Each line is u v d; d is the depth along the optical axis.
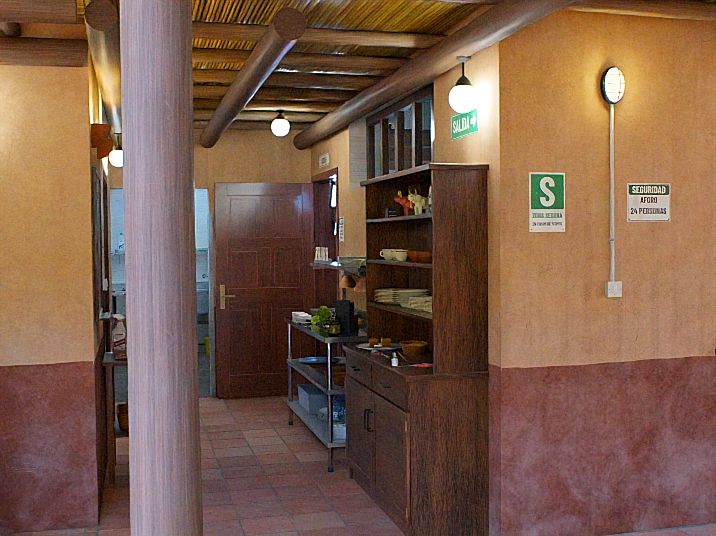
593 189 4.347
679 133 4.464
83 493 4.629
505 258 4.236
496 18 3.800
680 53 4.454
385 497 4.679
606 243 4.374
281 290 8.487
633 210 4.404
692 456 4.539
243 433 6.900
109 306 7.022
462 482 4.373
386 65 5.415
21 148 4.502
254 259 8.413
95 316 4.803
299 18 3.945
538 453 4.310
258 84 5.069
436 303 4.310
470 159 4.579
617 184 4.381
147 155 1.507
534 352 4.290
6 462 4.525
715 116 4.517
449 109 4.868
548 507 4.333
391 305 5.252
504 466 4.266
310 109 7.161
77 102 4.567
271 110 7.748
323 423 6.323
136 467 1.537
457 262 4.332
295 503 5.043
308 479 5.550
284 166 8.639
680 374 4.505
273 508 4.952
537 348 4.293
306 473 5.694
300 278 8.537
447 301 4.325
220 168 8.480
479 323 4.372
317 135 7.681
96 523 4.650
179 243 1.528
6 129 4.481
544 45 4.257
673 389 4.497
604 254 4.373
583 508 4.384
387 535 4.478
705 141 4.505
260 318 8.448
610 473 4.417
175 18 1.514
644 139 4.413
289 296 8.508
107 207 6.990
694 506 4.552
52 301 4.563
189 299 1.551
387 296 5.296
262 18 4.488
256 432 6.931
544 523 4.330
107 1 3.731
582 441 4.371
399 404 4.398
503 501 4.270
